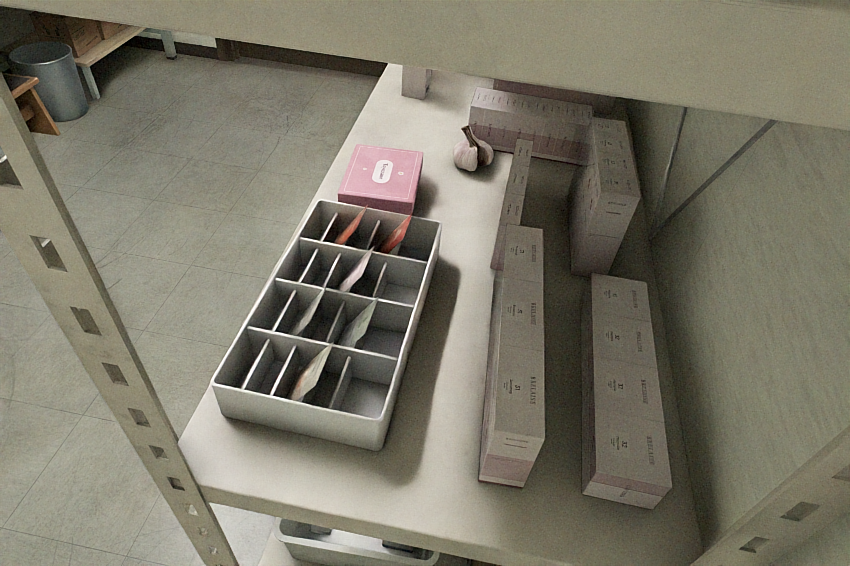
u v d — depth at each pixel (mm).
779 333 416
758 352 440
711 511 469
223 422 490
